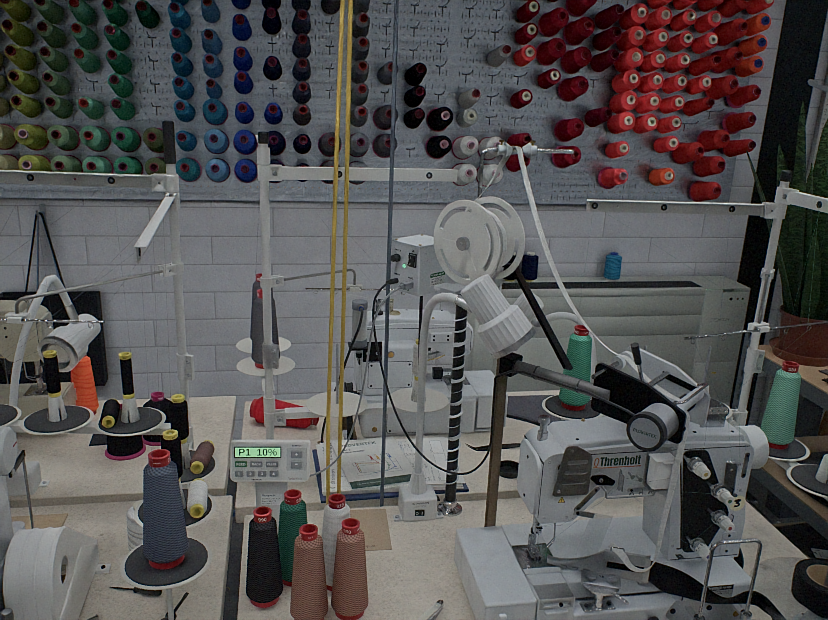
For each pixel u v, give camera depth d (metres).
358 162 2.733
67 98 2.602
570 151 1.400
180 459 1.169
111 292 2.855
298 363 3.074
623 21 2.802
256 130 2.765
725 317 3.134
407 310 1.866
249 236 2.882
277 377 3.079
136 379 2.975
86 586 1.240
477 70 2.819
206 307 2.936
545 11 2.797
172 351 2.966
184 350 1.375
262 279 1.414
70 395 1.763
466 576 1.260
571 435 1.193
